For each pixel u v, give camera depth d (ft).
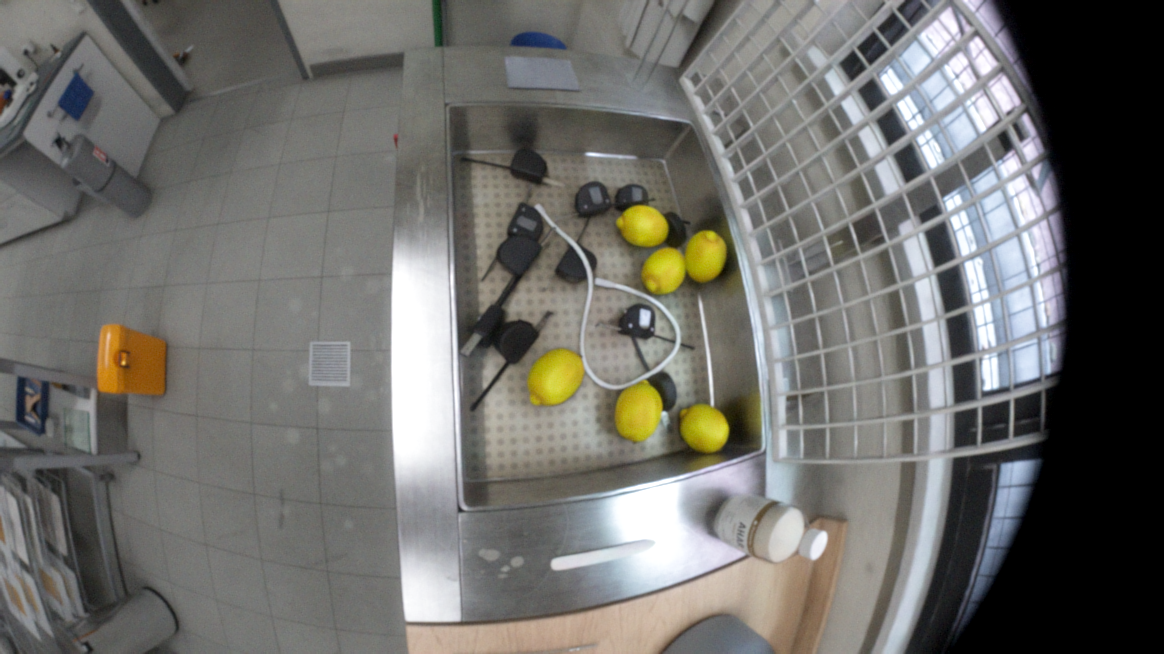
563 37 5.139
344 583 3.516
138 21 3.769
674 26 2.155
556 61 1.907
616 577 1.149
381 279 4.637
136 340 3.670
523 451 1.717
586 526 1.229
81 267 4.788
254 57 6.110
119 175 4.242
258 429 4.083
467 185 2.137
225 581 3.399
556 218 2.024
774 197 1.667
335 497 3.863
